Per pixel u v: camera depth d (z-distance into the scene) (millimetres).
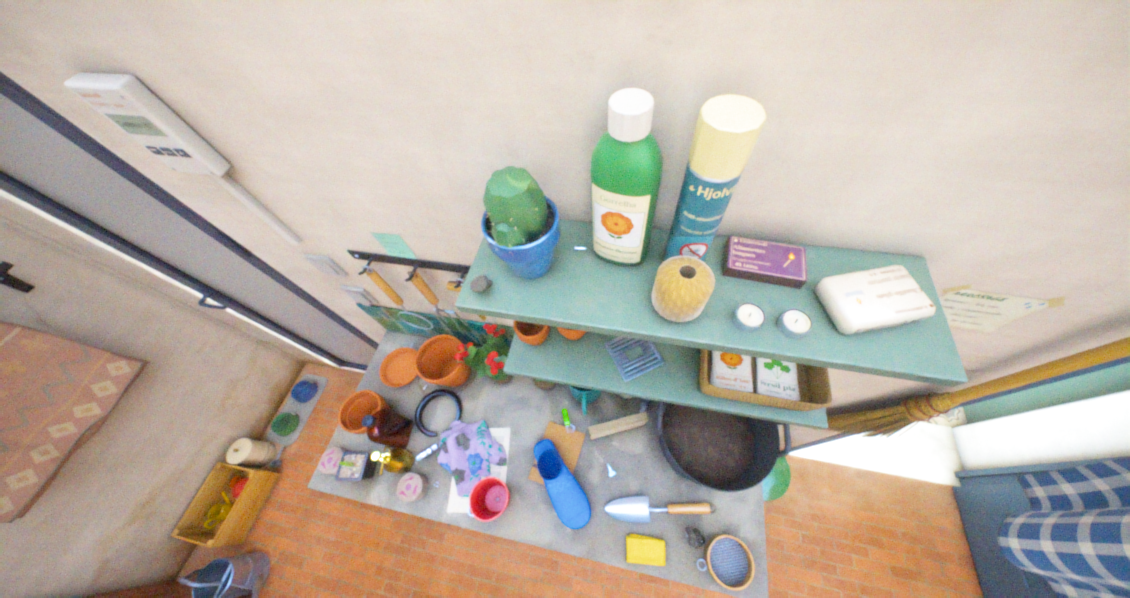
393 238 760
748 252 514
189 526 1724
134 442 1492
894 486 1713
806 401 707
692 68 364
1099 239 439
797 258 503
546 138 470
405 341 1285
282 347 1991
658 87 386
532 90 417
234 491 1778
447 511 1002
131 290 1418
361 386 1209
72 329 1281
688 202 403
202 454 1749
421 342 1279
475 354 1024
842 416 1074
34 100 619
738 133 314
